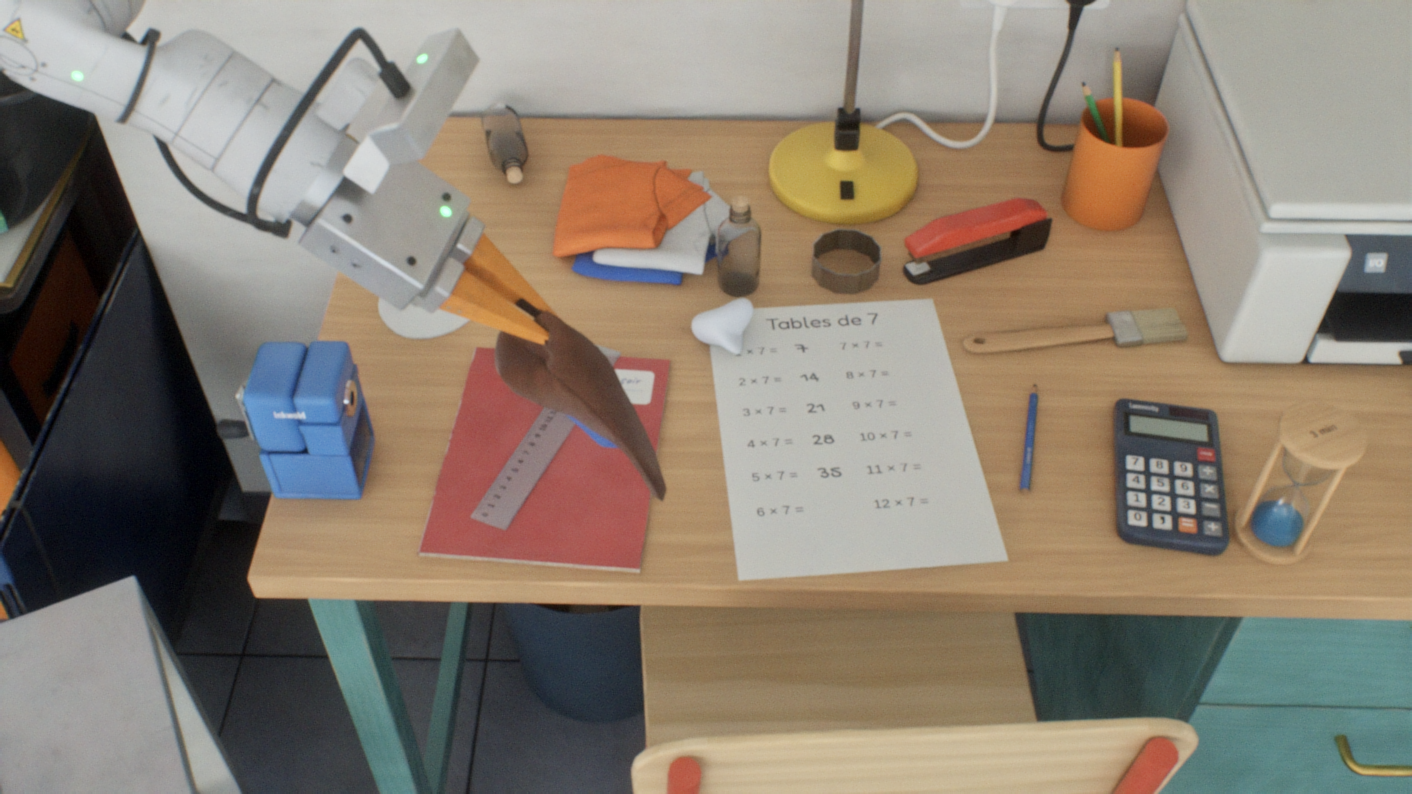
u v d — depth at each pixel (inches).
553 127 57.32
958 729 35.11
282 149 29.11
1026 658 73.33
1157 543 42.27
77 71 30.57
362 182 32.82
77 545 59.32
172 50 31.22
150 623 50.69
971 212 50.19
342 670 48.88
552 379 35.42
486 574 42.05
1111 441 45.44
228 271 65.57
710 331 47.55
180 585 74.10
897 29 54.82
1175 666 50.33
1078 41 54.98
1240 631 44.70
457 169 55.48
